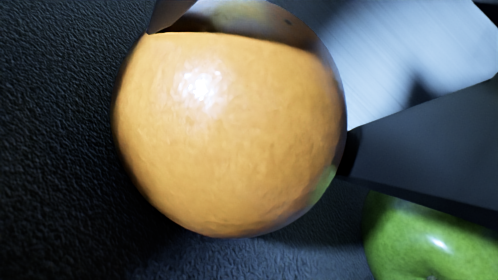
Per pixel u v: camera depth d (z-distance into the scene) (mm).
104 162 138
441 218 186
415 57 325
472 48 315
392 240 192
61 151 128
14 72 135
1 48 138
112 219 126
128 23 205
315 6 324
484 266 174
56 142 129
